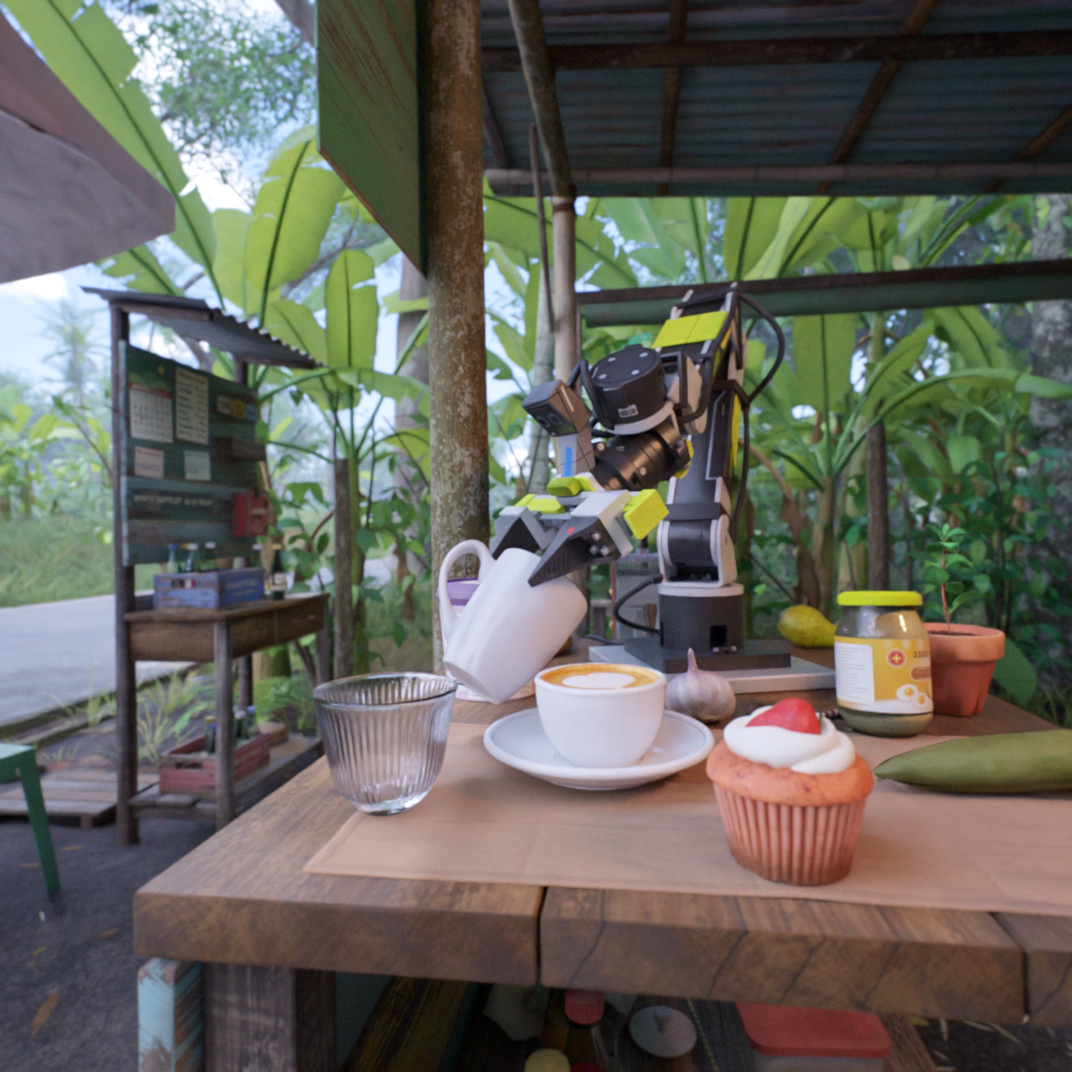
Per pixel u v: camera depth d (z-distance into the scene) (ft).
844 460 13.192
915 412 18.835
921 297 7.839
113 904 6.483
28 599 34.590
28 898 6.625
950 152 7.525
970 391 12.957
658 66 5.937
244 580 8.216
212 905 1.018
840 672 1.763
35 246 6.705
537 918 0.978
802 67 6.310
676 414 2.051
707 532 2.355
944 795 1.338
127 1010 5.036
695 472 2.508
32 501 55.544
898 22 5.707
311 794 1.410
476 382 2.962
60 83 4.263
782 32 5.878
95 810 8.201
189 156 62.104
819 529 13.514
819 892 0.992
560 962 0.946
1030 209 11.459
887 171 7.462
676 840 1.167
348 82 2.284
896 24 5.726
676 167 7.803
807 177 7.618
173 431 8.435
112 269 11.991
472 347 2.952
